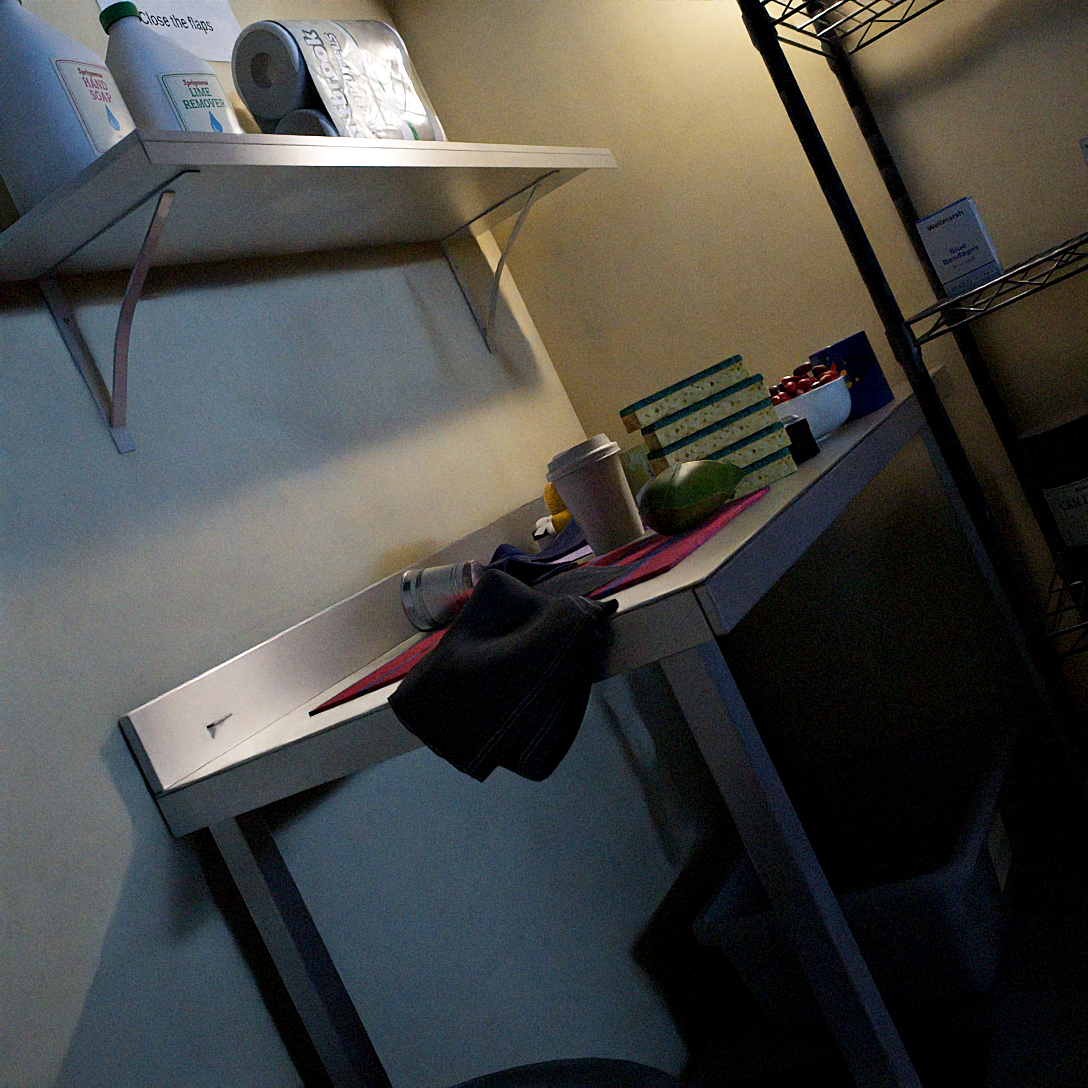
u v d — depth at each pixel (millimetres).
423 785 1566
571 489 1496
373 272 1900
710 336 2148
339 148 1384
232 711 1328
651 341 2193
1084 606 1959
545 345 2277
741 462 1394
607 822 1879
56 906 1105
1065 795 2079
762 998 1742
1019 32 1851
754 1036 1779
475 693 1016
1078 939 1638
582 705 984
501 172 1841
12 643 1164
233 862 1219
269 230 1576
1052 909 1739
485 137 2233
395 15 2250
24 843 1102
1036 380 1951
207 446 1470
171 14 1715
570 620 994
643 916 1866
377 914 1421
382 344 1849
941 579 2081
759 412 1393
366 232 1815
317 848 1382
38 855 1109
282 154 1289
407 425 1826
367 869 1434
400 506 1740
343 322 1788
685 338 2167
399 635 1605
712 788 2192
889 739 2181
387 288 1916
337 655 1495
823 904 980
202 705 1298
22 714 1146
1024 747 2089
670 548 1181
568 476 1492
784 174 2036
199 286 1561
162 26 1689
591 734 1932
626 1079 953
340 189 1546
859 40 1943
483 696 1009
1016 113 1877
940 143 1929
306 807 1391
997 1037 1515
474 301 2117
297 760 1140
